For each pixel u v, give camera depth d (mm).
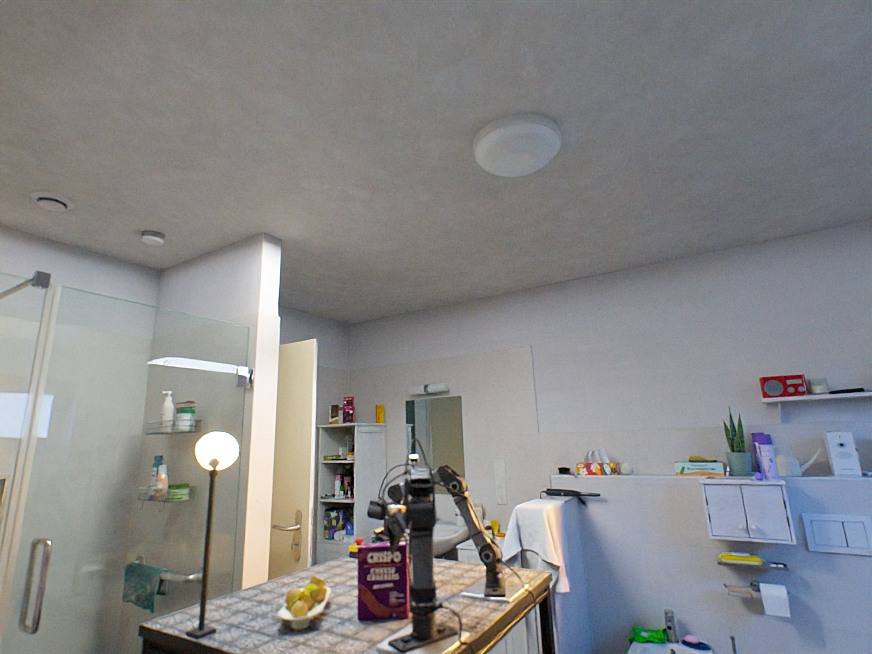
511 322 3377
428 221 2278
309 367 2502
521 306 3360
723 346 2659
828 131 1688
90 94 1399
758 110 1565
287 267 2806
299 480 2385
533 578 1823
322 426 3613
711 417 2625
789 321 2521
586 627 2502
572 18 1198
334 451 3727
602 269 3015
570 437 2998
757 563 2167
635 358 2892
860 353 2344
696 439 2634
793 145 1765
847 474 2191
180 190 1933
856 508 2104
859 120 1633
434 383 3610
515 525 2292
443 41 1254
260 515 2055
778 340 2530
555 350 3168
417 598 1270
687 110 1554
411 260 2761
